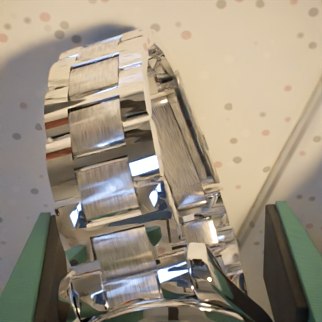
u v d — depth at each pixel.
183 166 0.190
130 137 0.124
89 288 0.126
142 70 0.130
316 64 0.173
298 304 0.123
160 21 0.166
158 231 0.123
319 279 0.126
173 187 0.194
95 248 0.125
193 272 0.121
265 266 0.154
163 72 0.169
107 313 0.125
